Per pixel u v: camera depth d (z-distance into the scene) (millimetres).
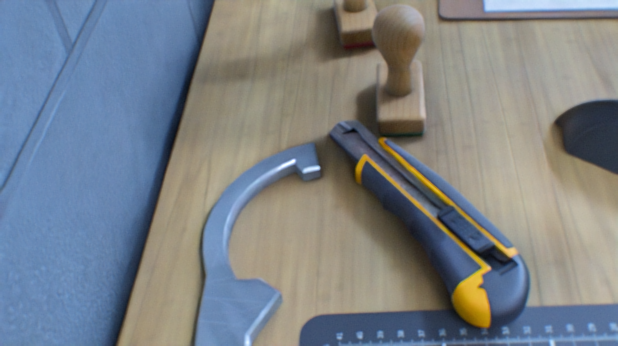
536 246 389
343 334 361
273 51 546
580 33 518
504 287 350
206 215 433
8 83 300
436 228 383
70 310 349
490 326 348
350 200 428
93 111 383
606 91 471
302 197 434
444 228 382
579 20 529
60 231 341
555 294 366
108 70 405
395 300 374
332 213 422
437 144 454
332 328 364
